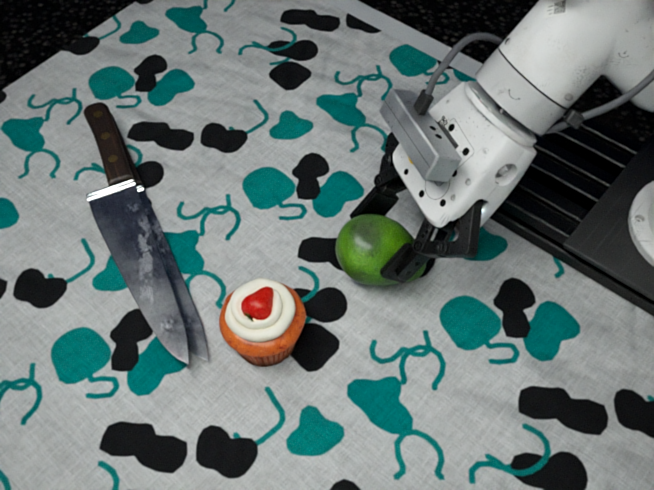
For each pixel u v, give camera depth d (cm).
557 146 78.6
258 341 64.9
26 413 67.4
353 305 73.0
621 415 66.0
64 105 89.5
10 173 83.6
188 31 96.5
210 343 71.0
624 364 68.8
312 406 67.2
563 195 78.0
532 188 75.5
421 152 59.8
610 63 58.7
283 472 63.9
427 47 94.2
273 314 64.7
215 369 69.5
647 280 68.4
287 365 69.6
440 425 65.9
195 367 69.7
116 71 92.6
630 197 73.8
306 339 71.0
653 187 73.2
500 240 76.9
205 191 81.5
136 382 68.9
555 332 70.8
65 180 82.8
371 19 97.5
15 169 83.9
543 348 69.9
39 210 80.5
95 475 64.1
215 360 70.0
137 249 74.0
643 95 60.8
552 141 82.2
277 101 89.0
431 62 92.2
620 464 63.6
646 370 68.4
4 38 237.8
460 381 68.2
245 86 90.5
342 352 70.2
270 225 78.7
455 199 62.8
